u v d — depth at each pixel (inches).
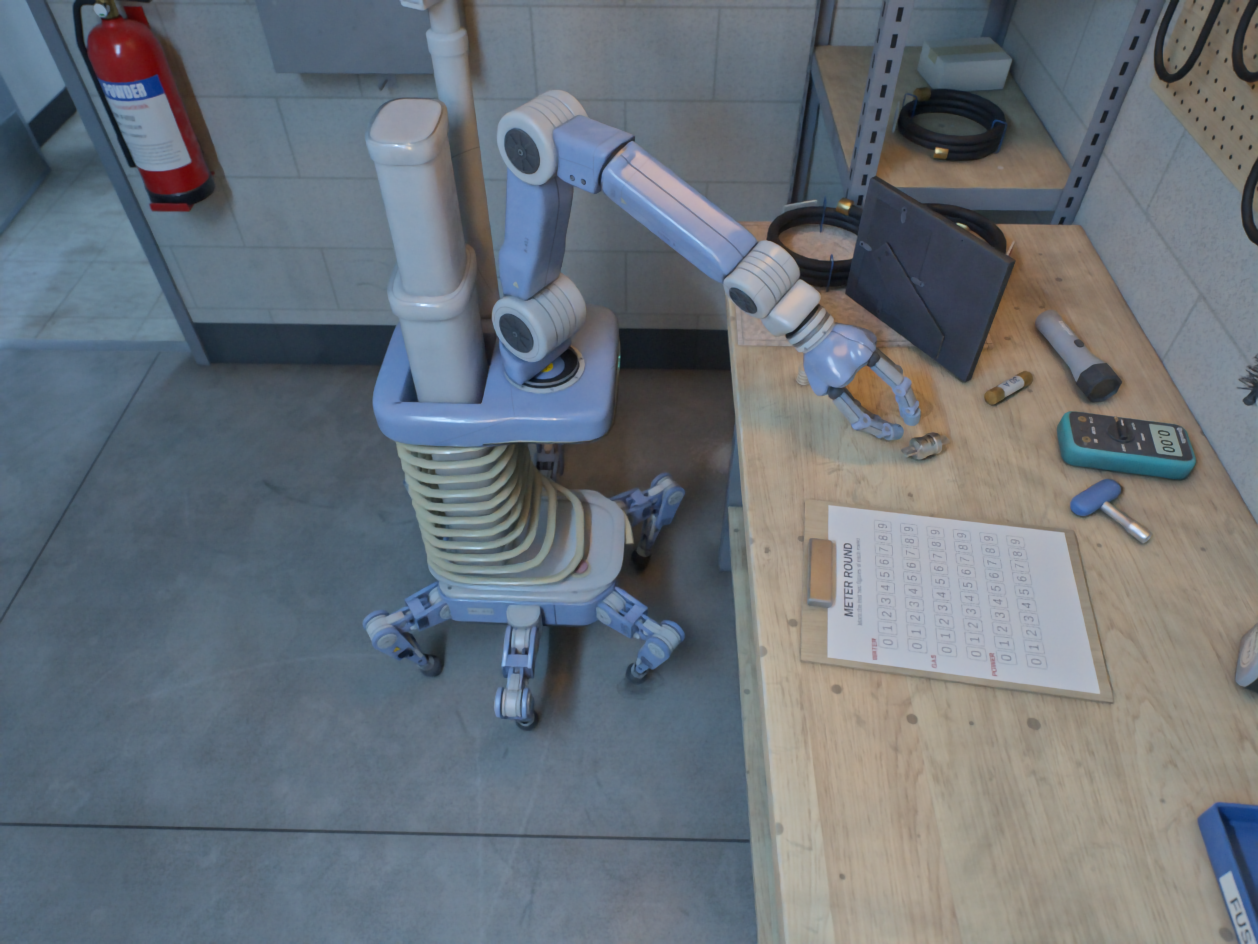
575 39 76.48
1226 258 45.04
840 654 37.24
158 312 111.27
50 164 136.51
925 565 40.37
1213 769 34.01
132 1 70.94
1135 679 36.63
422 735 72.80
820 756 34.39
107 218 126.07
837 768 34.06
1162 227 50.67
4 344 106.85
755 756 61.39
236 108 81.71
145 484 91.61
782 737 34.92
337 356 103.48
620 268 93.64
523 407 56.23
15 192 126.07
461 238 52.34
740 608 69.66
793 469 44.67
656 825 67.80
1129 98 54.37
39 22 76.00
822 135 82.34
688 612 80.89
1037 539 41.39
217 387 101.73
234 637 79.16
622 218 89.24
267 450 94.90
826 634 37.92
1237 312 44.14
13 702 74.87
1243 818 32.26
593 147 42.90
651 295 96.11
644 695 75.23
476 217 56.37
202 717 73.91
